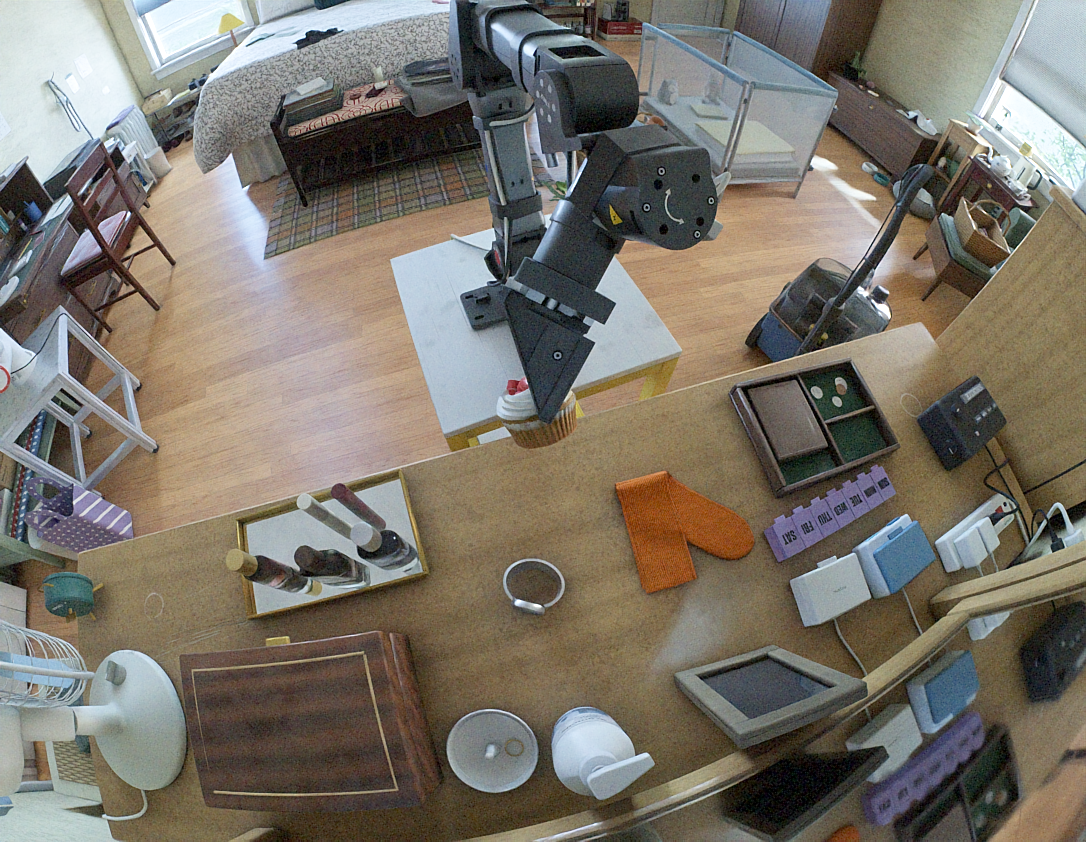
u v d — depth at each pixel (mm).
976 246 1493
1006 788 100
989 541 449
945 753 168
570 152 372
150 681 400
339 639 388
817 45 2354
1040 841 54
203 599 485
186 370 1670
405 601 501
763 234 2045
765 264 1934
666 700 444
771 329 1504
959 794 124
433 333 683
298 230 2078
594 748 314
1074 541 345
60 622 1090
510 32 298
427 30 1917
